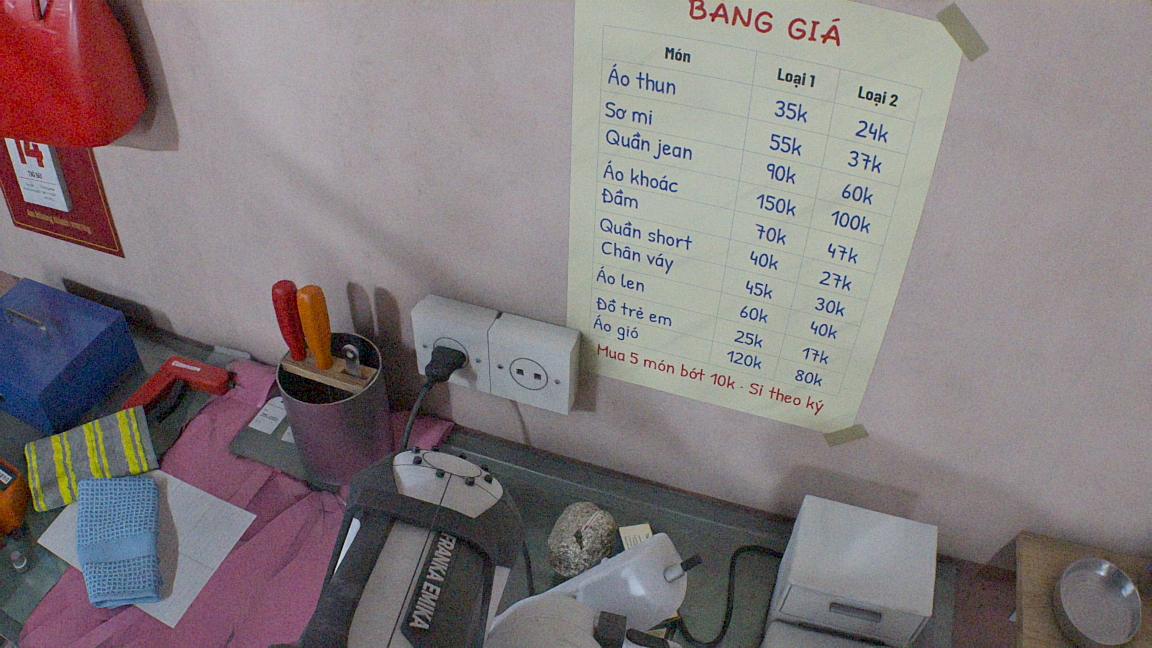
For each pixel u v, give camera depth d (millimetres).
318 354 834
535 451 954
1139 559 709
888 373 707
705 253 704
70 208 1009
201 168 870
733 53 583
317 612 286
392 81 710
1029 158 536
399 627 289
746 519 875
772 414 788
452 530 366
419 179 769
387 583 315
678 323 763
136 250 1016
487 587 381
